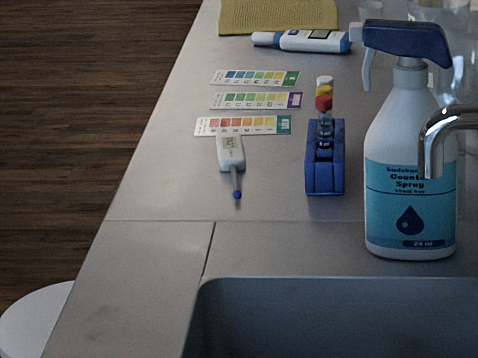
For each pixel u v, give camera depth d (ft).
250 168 4.153
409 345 3.435
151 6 16.319
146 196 3.965
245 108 4.721
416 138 3.331
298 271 3.423
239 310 3.448
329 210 3.802
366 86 3.380
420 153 2.538
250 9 6.104
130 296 3.326
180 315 3.215
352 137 4.389
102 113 12.355
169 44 14.587
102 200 10.282
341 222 3.716
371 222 3.460
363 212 3.778
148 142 4.427
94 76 13.526
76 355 3.046
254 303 3.436
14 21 15.885
